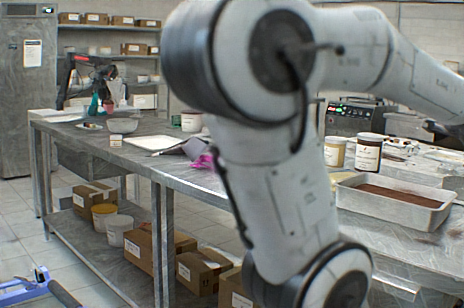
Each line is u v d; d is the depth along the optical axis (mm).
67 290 2125
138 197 3370
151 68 5996
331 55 329
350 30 336
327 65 328
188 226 3209
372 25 348
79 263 2462
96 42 5280
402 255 775
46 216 2688
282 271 362
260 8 259
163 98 6258
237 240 2983
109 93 2986
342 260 361
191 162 1516
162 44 315
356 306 365
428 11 3982
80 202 2713
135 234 2140
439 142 4133
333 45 285
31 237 2762
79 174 1945
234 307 1606
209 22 255
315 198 347
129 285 1900
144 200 3770
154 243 1528
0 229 2830
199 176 1330
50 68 4202
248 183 328
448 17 3817
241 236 375
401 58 384
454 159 1745
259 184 324
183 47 283
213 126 318
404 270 760
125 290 1850
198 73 273
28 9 3855
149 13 5767
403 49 385
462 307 1667
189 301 1799
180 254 1981
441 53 3958
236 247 2862
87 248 2262
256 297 408
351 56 341
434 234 879
